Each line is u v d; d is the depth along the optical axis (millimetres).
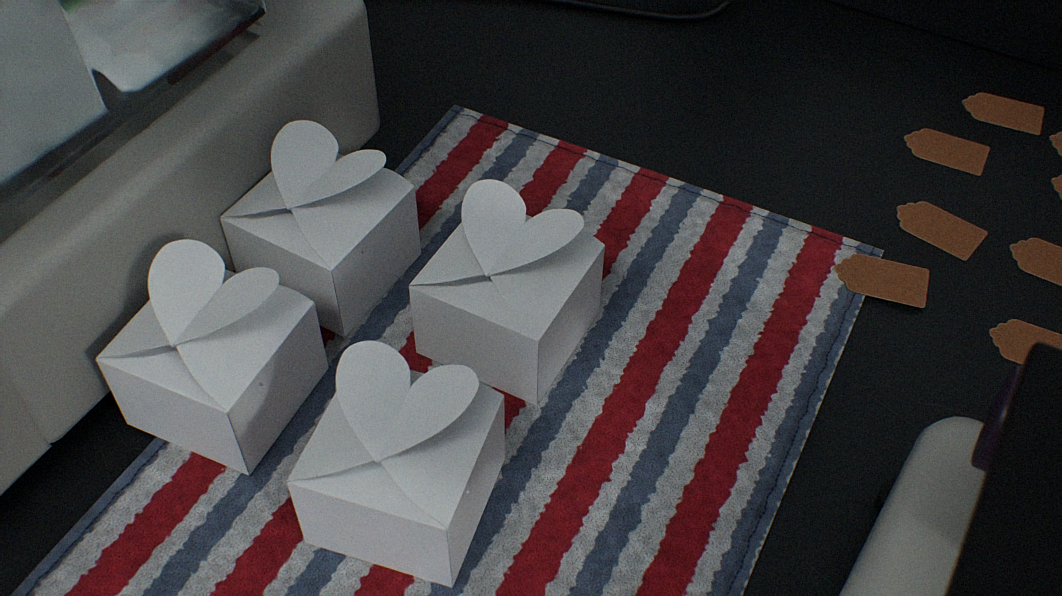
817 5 761
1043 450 287
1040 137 670
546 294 498
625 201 622
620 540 478
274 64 535
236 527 479
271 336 481
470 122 666
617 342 553
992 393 539
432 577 459
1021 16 700
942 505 433
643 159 650
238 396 462
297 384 510
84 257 461
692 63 714
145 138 496
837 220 618
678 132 667
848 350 555
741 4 760
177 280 479
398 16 743
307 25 556
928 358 553
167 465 500
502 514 486
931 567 415
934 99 693
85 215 462
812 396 532
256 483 494
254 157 541
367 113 621
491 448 467
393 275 571
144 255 495
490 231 506
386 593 460
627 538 479
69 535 475
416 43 723
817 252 597
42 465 502
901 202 629
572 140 660
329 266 512
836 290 579
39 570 464
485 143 653
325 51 560
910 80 706
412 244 575
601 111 679
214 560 469
